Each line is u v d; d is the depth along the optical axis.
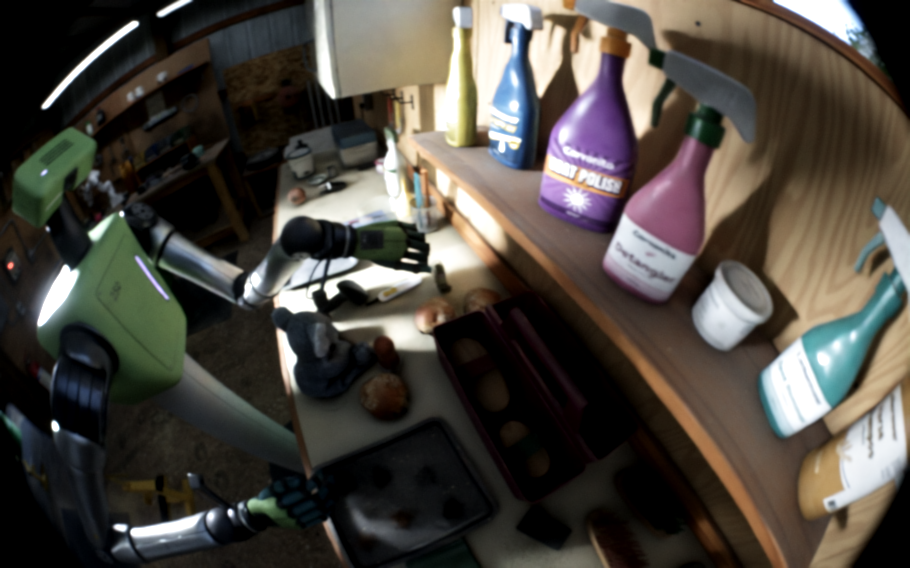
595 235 0.331
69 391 0.096
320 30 0.462
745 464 0.137
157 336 0.329
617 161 0.260
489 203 0.371
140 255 0.328
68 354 0.115
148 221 0.377
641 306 0.257
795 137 0.127
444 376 0.620
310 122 2.519
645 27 0.159
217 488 0.937
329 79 0.503
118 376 0.225
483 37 0.479
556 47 0.351
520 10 0.275
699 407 0.181
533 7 0.263
